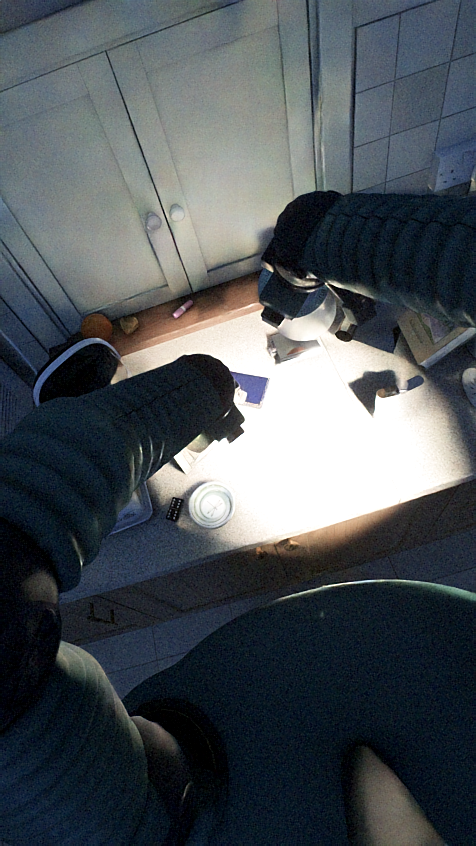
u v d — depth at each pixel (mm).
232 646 504
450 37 802
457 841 375
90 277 1077
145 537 924
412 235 251
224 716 467
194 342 1183
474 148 960
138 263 1075
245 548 884
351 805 261
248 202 1009
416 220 251
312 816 407
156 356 1188
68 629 1303
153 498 967
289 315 510
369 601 496
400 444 904
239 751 447
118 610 1238
